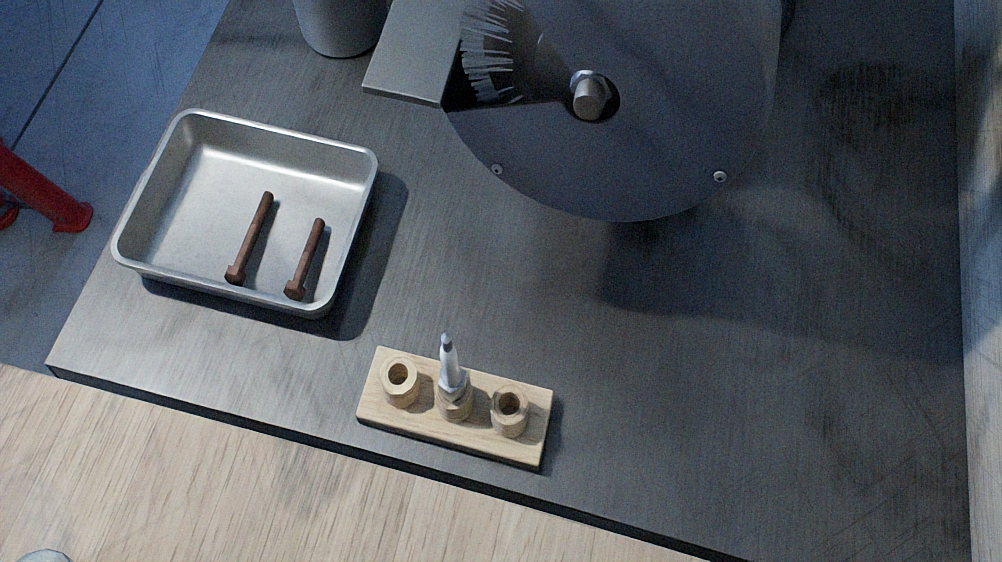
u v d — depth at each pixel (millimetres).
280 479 411
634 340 555
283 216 605
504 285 576
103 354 559
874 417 527
